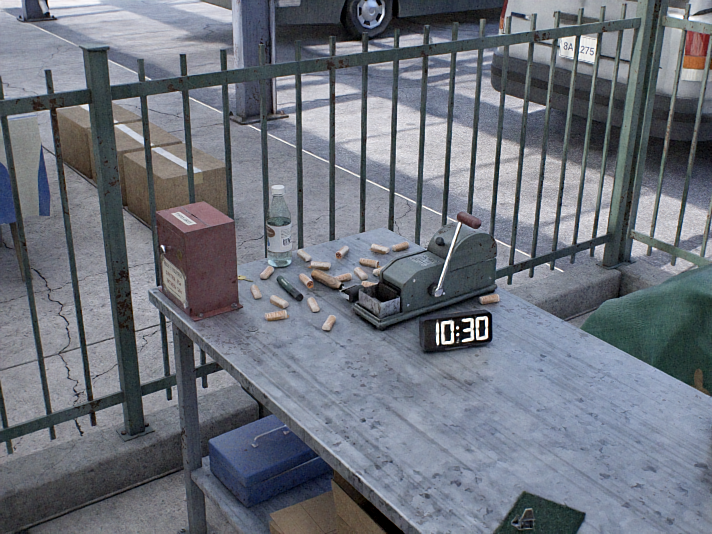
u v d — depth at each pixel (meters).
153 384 2.775
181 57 2.462
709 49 3.457
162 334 2.739
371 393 1.831
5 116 2.238
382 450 1.656
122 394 2.721
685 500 1.536
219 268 2.117
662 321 2.949
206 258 2.086
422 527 1.466
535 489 1.559
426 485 1.565
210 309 2.142
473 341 1.999
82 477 2.651
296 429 1.745
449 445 1.673
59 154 2.353
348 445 1.668
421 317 1.979
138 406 2.748
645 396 1.834
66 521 2.612
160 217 2.125
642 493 1.552
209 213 2.138
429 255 2.177
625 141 3.747
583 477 1.590
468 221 2.055
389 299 2.109
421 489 1.555
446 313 2.158
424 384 1.866
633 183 3.875
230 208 2.725
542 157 3.497
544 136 3.462
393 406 1.789
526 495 1.536
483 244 2.192
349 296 2.194
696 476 1.596
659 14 3.574
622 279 3.980
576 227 3.773
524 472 1.602
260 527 2.243
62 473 2.613
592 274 3.914
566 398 1.824
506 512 1.503
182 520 2.624
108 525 2.599
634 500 1.534
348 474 1.614
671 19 3.556
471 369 1.923
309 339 2.033
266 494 2.330
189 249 2.050
